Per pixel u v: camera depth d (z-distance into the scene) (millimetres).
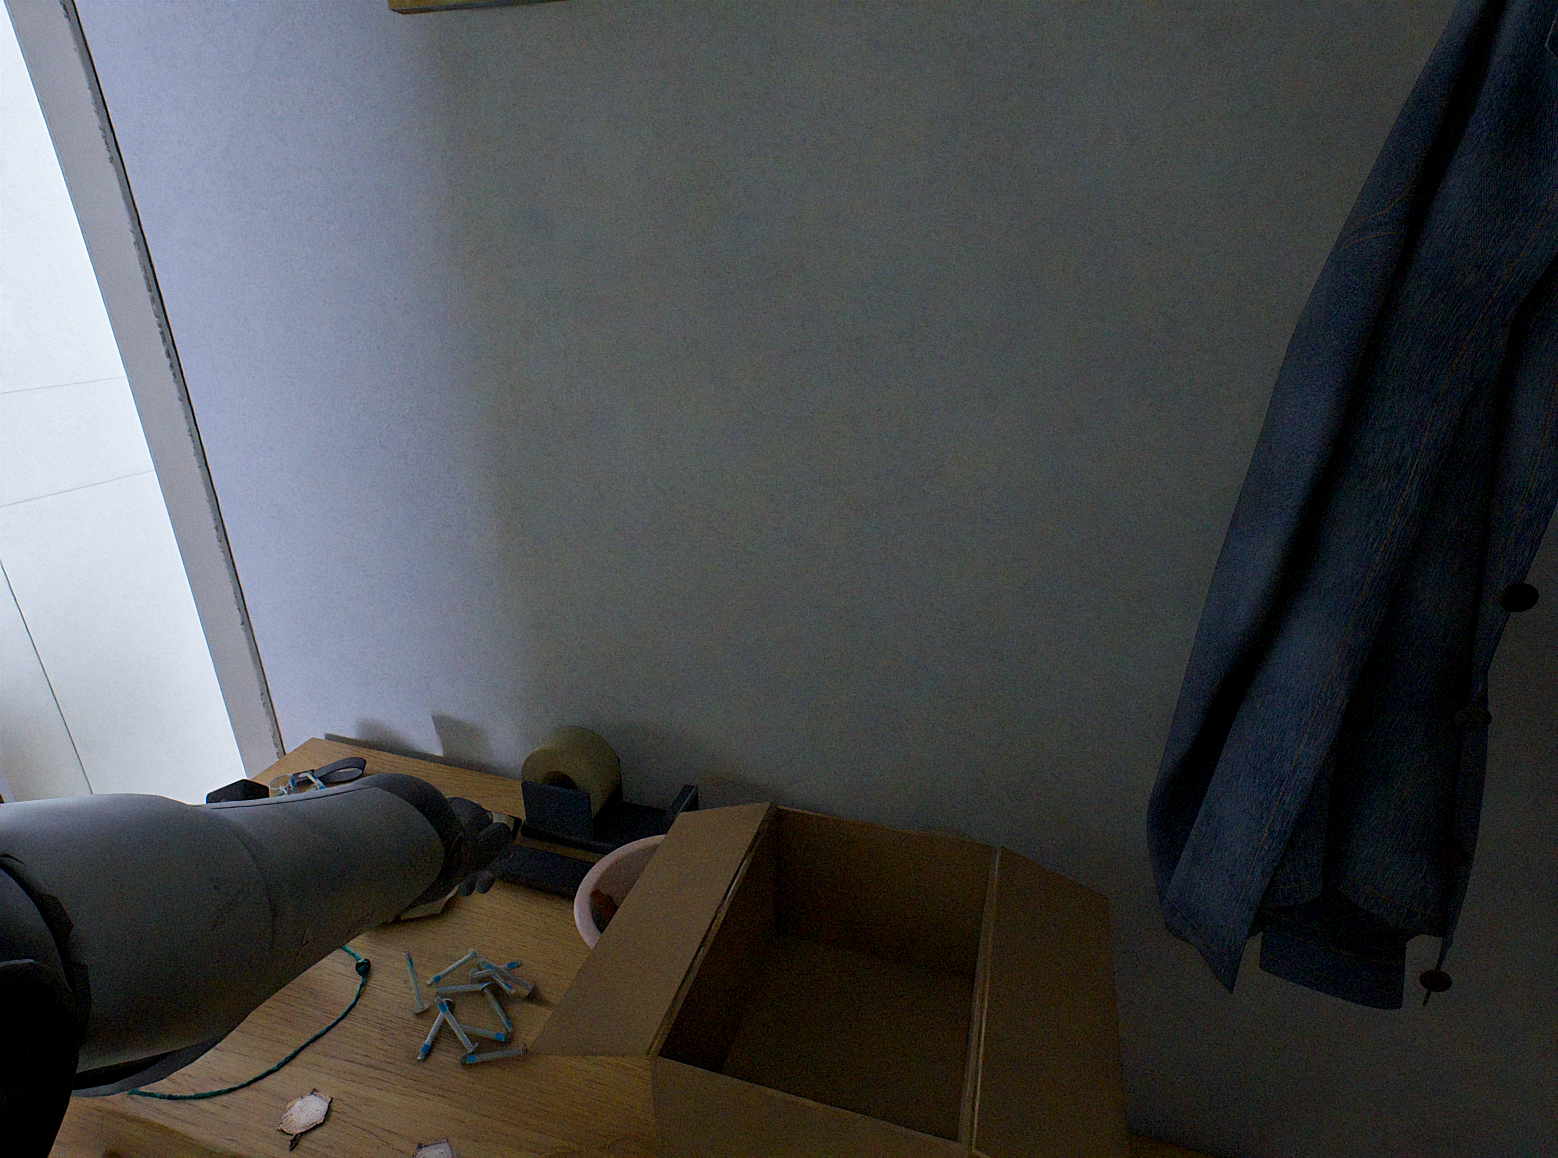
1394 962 657
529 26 700
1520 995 762
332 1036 690
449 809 464
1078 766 807
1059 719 794
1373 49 550
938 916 724
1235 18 564
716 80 673
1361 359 507
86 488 1695
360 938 786
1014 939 596
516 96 725
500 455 869
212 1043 230
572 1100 639
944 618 791
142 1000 172
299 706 1113
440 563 947
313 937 277
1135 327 651
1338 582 529
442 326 832
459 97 740
